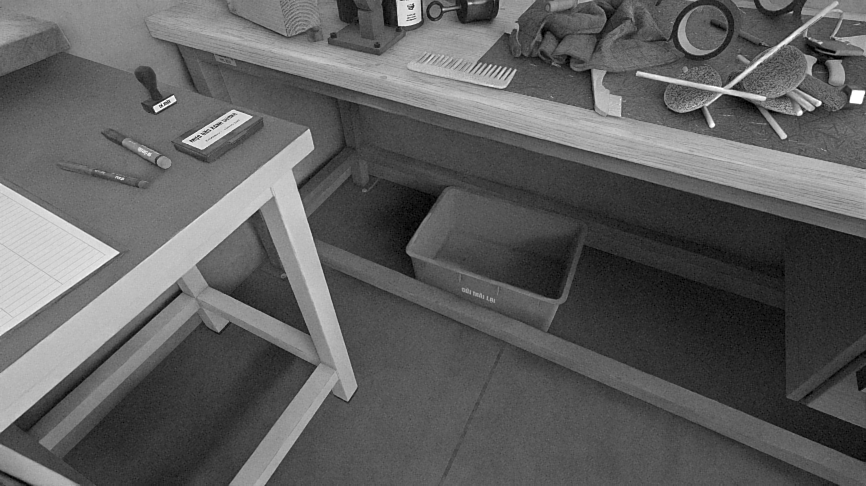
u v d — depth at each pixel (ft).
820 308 2.968
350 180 6.405
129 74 2.704
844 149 2.049
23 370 1.452
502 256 5.373
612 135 2.195
